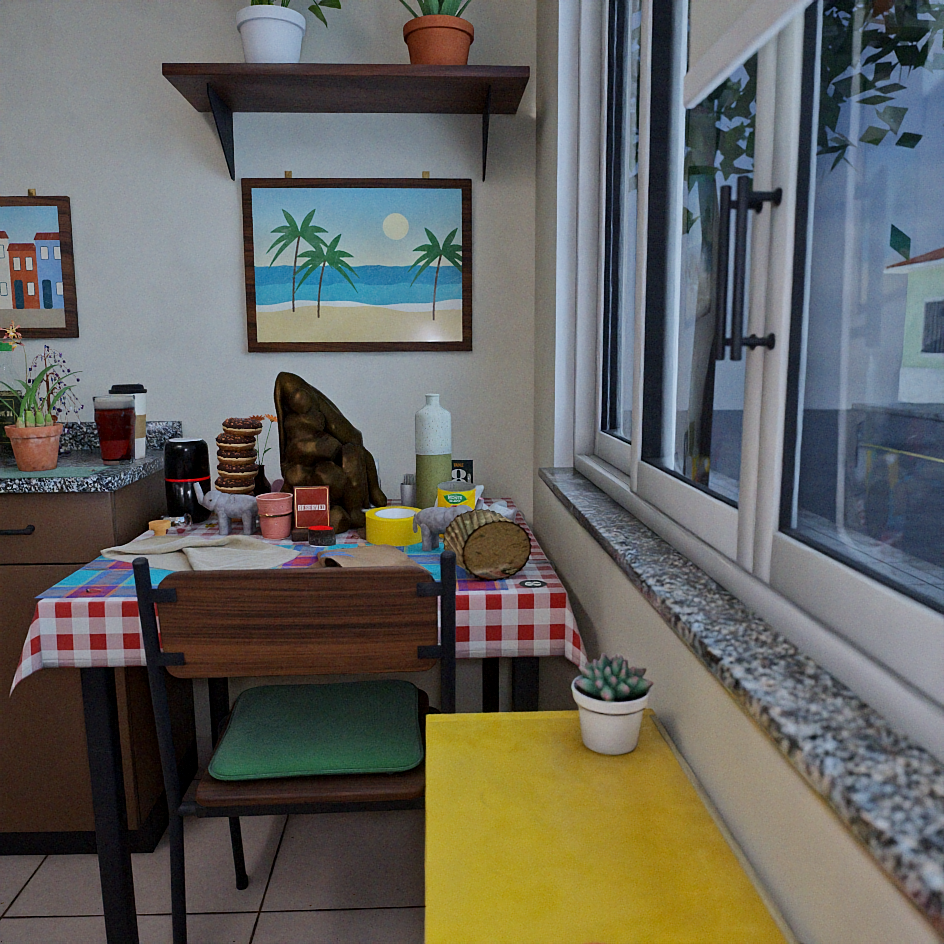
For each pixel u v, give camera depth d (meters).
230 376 1.993
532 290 1.999
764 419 0.749
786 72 0.689
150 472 1.769
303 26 1.715
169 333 1.969
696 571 0.910
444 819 0.718
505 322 2.008
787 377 0.713
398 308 1.969
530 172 1.955
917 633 0.514
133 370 1.978
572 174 1.633
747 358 0.787
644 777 0.787
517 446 2.059
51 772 1.659
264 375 1.997
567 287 1.668
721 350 0.766
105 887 1.296
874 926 0.482
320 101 1.819
